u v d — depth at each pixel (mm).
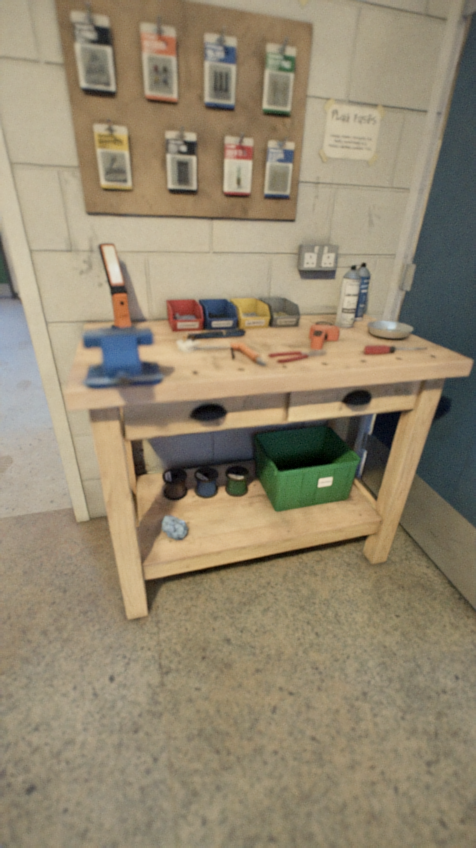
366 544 1576
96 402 849
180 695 1110
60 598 1373
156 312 1363
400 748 1017
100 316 1318
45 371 1351
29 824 868
